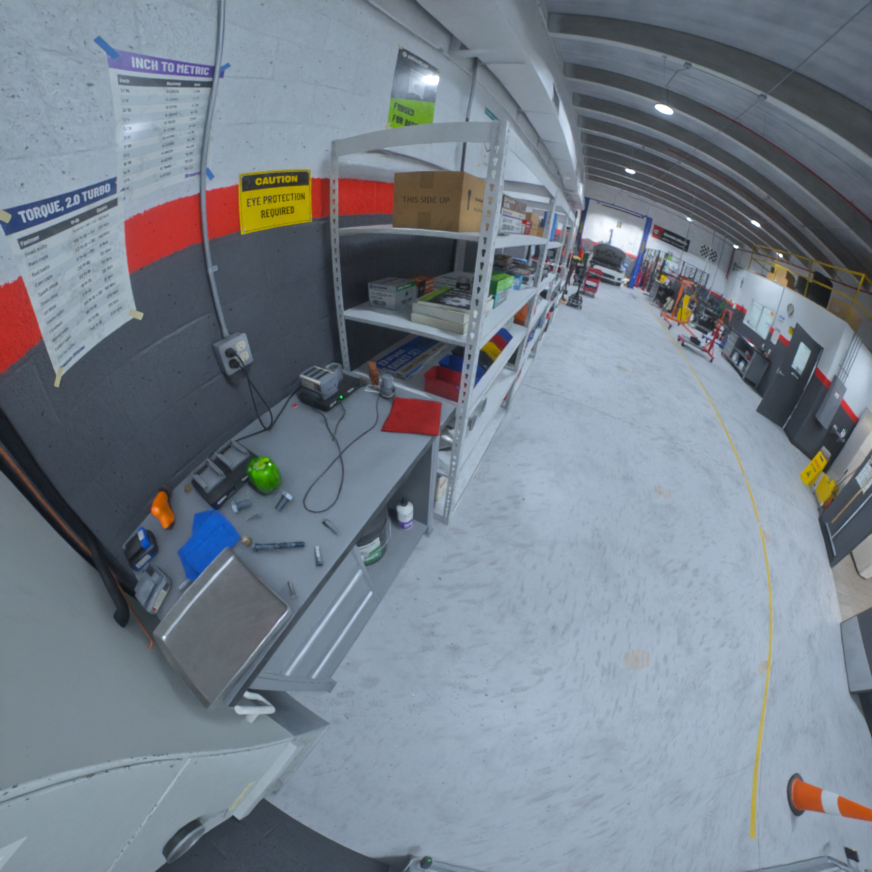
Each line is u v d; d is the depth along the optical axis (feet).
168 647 1.045
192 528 1.853
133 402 1.571
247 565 1.756
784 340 10.600
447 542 5.208
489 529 5.480
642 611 4.157
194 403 2.253
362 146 1.940
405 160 3.058
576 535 5.454
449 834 1.133
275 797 1.147
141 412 1.682
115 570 1.403
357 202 3.067
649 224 28.525
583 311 18.517
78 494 1.005
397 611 4.164
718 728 1.574
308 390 3.118
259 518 2.070
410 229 2.457
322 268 3.155
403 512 4.430
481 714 2.994
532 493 6.217
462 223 2.473
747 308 16.038
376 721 2.791
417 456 2.774
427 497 4.326
